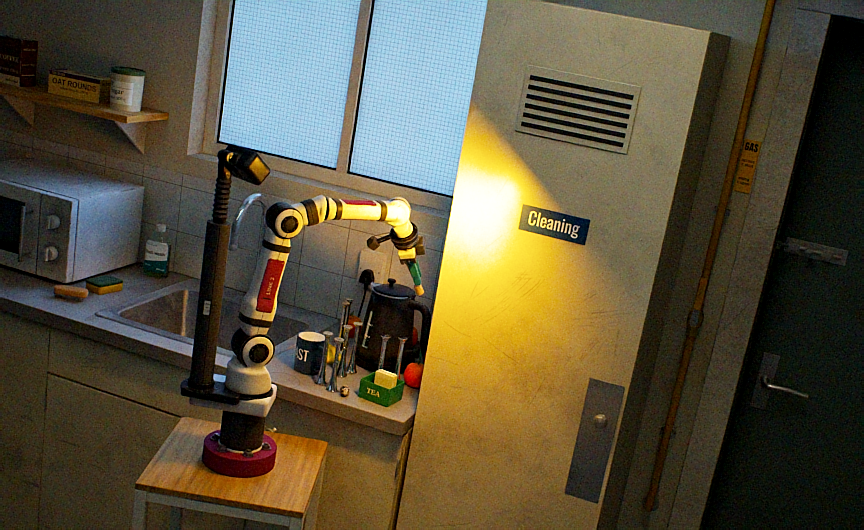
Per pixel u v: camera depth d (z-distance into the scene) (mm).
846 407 2929
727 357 2823
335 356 2628
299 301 3247
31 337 2914
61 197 3002
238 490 2293
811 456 2989
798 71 2620
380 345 2822
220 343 3234
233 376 2327
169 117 3289
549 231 2356
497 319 2442
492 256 2416
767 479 3046
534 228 2367
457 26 3026
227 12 3243
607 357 2370
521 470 2497
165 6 3217
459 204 2419
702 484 2915
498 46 2315
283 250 2288
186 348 2760
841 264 2858
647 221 2279
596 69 2252
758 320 2932
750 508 3080
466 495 2560
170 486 2258
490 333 2455
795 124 2648
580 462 2440
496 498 2534
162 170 3324
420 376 2745
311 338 2776
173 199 3331
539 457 2474
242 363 2339
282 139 3289
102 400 2872
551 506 2488
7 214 3082
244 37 3264
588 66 2256
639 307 2322
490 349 2463
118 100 3156
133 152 3360
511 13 2291
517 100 2324
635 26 2206
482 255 2424
